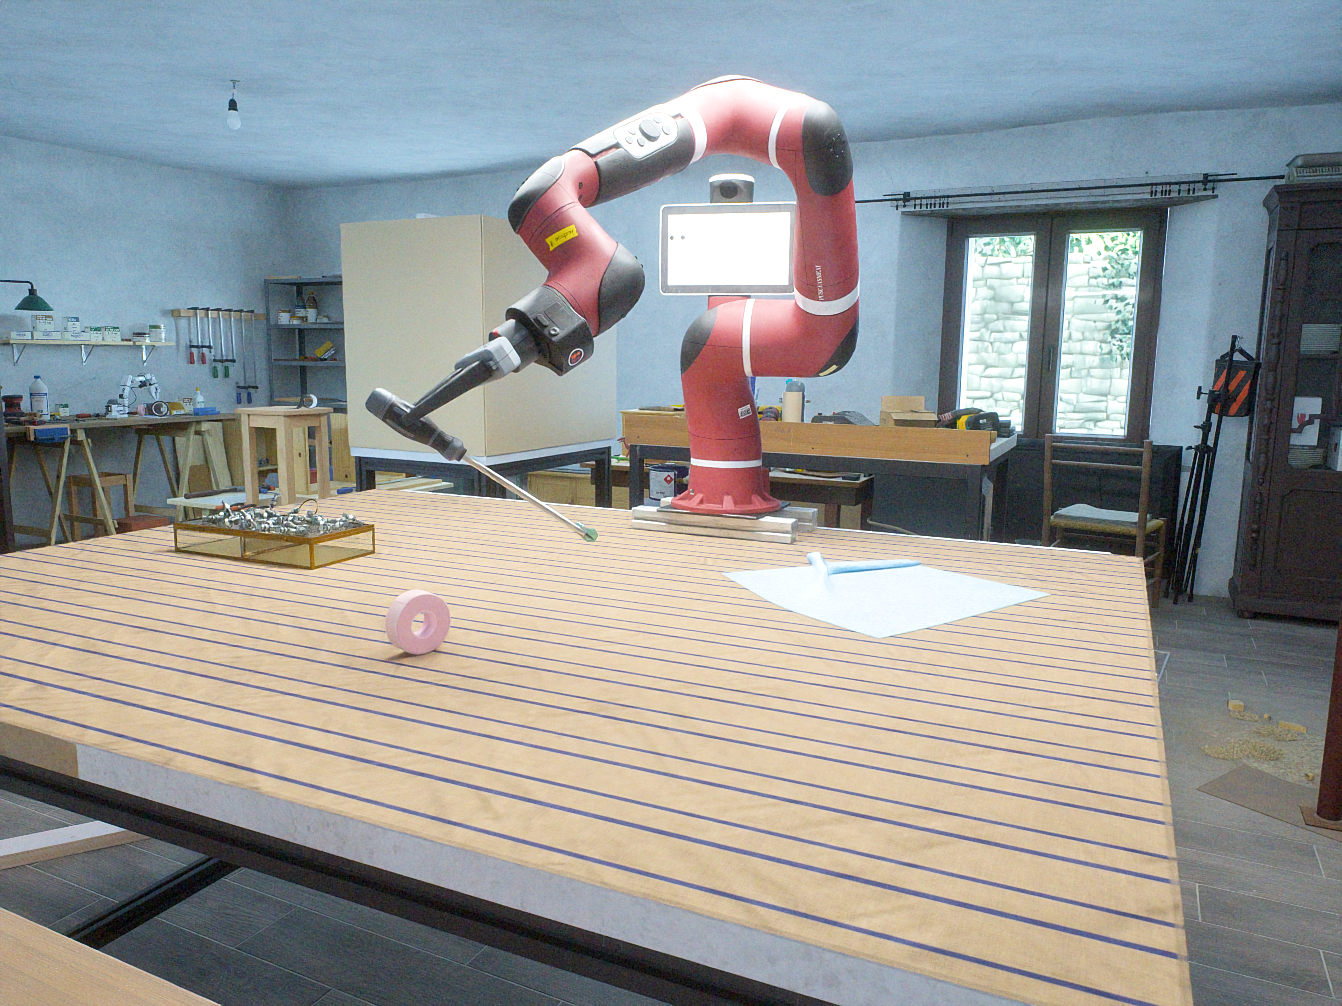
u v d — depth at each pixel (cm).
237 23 367.1
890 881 61.8
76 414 585.1
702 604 129.4
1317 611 446.2
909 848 66.0
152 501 671.9
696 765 78.9
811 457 307.5
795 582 142.0
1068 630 119.2
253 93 463.4
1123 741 84.9
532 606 127.4
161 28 374.2
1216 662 396.2
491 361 105.3
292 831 72.2
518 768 77.9
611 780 75.9
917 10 344.3
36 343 577.9
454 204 689.3
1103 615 126.4
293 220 759.0
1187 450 507.5
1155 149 492.3
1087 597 135.8
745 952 57.1
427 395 109.9
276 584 137.5
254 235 731.0
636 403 644.4
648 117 129.0
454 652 107.6
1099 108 482.6
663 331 628.4
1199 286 496.5
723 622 120.9
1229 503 498.7
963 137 532.4
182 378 685.5
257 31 376.3
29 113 514.3
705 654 108.0
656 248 623.5
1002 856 65.1
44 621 117.7
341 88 455.9
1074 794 74.5
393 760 79.1
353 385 337.0
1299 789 279.1
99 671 99.8
